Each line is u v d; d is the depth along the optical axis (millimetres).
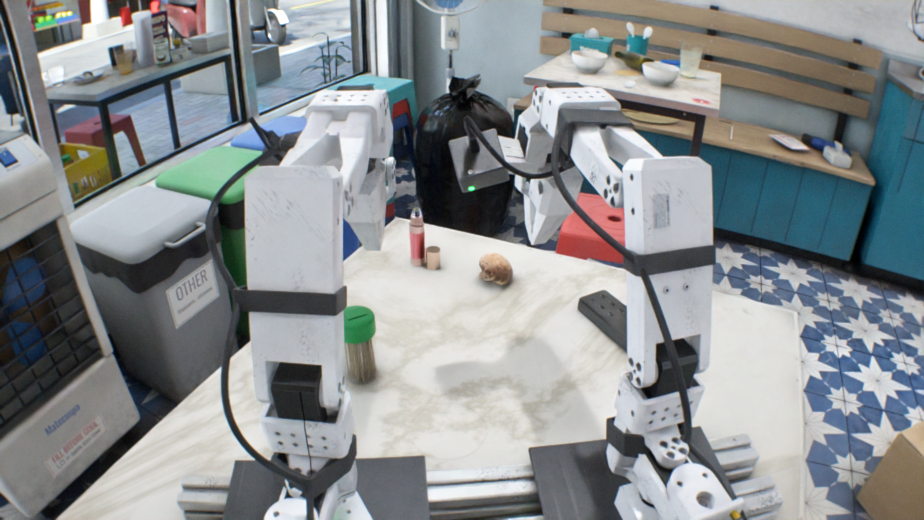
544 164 492
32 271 1098
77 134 2339
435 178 2203
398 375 588
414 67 3025
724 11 2231
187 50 2153
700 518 309
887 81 2006
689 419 310
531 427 529
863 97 2113
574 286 733
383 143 458
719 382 577
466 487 434
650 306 338
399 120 2327
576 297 712
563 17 2518
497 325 663
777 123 2369
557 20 2537
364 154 378
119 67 2128
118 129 2451
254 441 503
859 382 1591
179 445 491
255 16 6224
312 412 333
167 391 1503
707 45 2300
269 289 317
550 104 433
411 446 508
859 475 1275
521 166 487
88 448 1198
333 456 347
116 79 1941
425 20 2861
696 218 336
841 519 1165
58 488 1115
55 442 1099
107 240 1249
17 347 1077
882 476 1124
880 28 1936
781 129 2373
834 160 2005
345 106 404
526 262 781
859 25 1975
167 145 3402
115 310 1395
